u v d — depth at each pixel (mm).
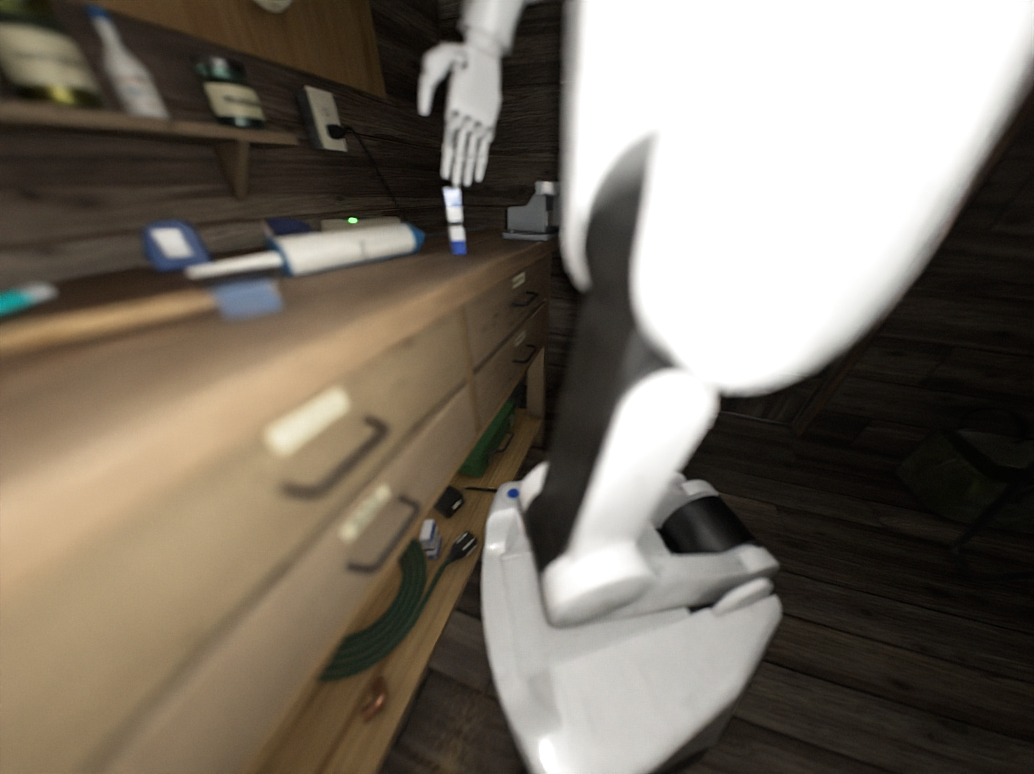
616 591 360
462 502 897
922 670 721
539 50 950
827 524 1064
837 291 156
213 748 224
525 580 628
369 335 275
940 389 1146
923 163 125
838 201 126
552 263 1336
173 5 432
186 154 502
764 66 92
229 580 219
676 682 441
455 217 527
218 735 226
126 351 215
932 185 133
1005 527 1031
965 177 857
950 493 1044
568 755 378
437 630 645
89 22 374
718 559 483
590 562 350
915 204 137
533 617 573
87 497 130
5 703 126
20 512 112
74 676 148
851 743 619
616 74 195
